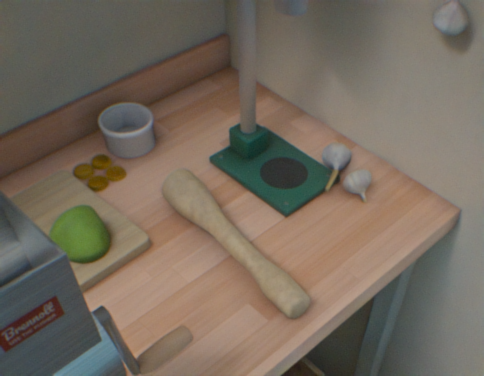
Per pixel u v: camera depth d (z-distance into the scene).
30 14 0.776
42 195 0.841
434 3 0.733
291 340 0.744
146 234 0.809
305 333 0.752
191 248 0.823
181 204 0.816
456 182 0.886
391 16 0.789
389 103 0.886
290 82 1.015
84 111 0.920
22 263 0.474
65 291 0.399
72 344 0.440
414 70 0.817
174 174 0.824
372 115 0.926
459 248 0.966
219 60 1.067
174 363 0.714
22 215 0.394
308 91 0.997
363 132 0.963
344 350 1.464
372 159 0.961
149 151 0.937
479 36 0.717
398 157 0.940
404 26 0.785
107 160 0.910
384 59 0.842
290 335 0.749
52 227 0.747
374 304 1.132
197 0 0.966
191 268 0.802
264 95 1.047
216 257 0.817
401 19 0.781
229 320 0.756
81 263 0.772
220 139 0.967
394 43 0.813
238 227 0.853
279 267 0.813
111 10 0.862
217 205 0.819
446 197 0.919
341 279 0.808
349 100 0.941
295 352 0.746
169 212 0.862
